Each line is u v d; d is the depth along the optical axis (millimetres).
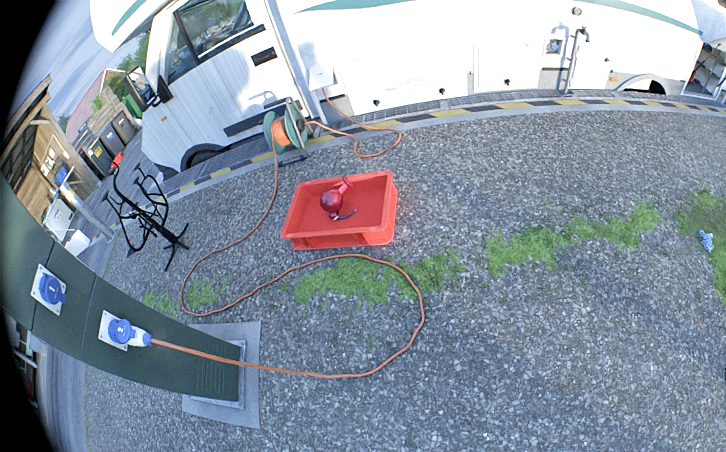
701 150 1352
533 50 1493
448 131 1487
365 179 1179
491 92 1747
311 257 1062
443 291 948
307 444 635
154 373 373
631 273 920
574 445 603
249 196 1326
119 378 602
